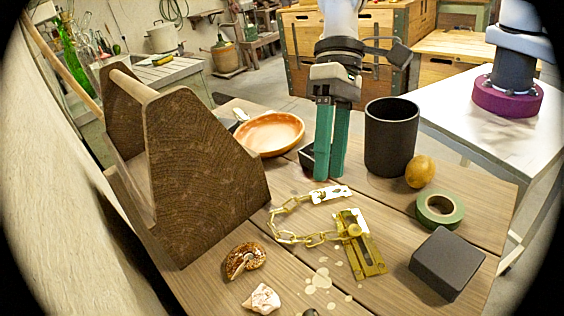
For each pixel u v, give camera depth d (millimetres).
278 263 318
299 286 289
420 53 1653
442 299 243
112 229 383
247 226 376
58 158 316
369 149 398
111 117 530
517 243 818
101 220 345
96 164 913
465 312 225
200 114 278
